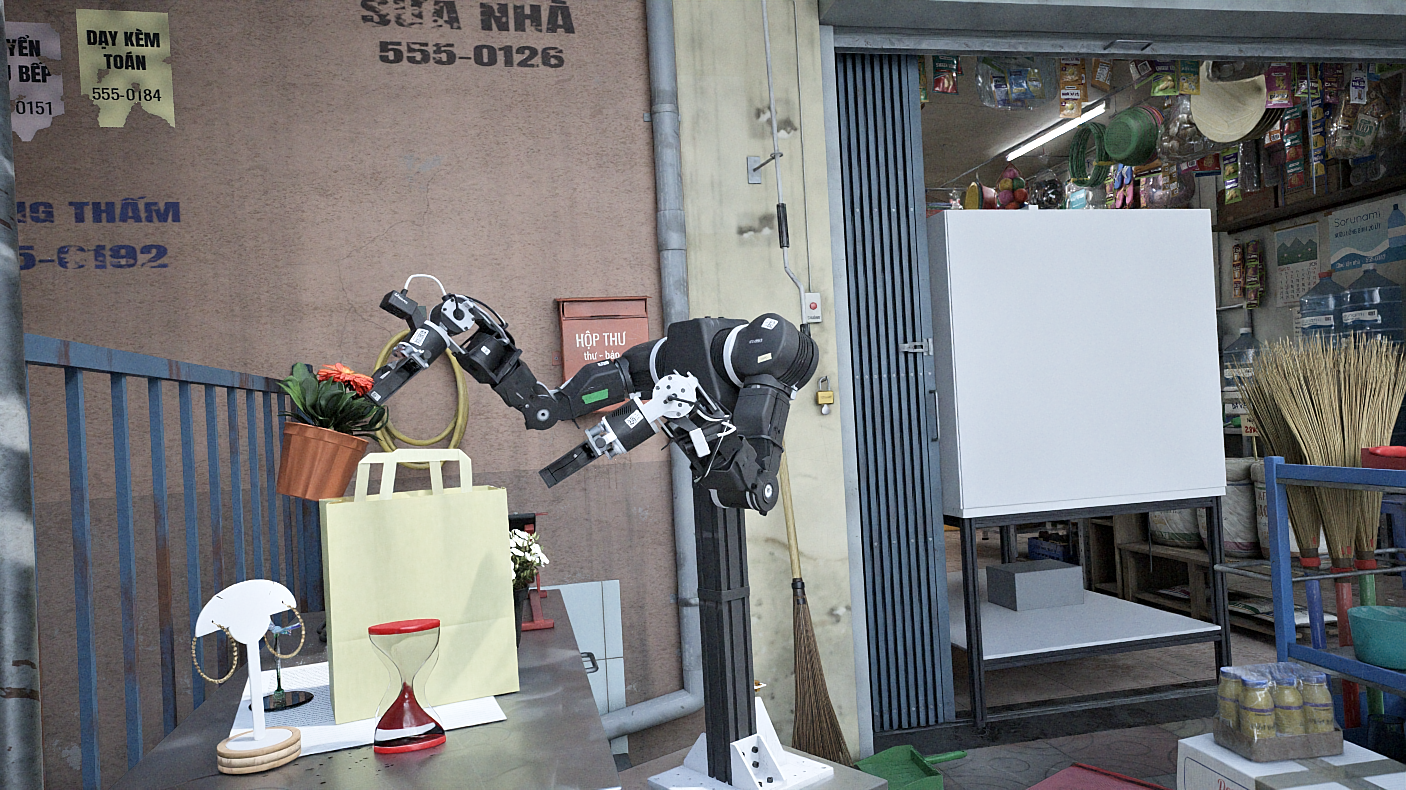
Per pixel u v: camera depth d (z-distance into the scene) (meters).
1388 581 4.933
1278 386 1.864
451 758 0.977
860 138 3.072
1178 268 3.275
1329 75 3.853
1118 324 3.209
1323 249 5.745
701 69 2.749
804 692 2.541
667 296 2.635
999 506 3.086
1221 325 6.489
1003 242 3.104
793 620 2.608
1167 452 3.248
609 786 0.879
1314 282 5.815
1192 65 3.698
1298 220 5.910
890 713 3.088
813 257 2.811
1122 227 3.221
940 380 3.139
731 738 1.505
